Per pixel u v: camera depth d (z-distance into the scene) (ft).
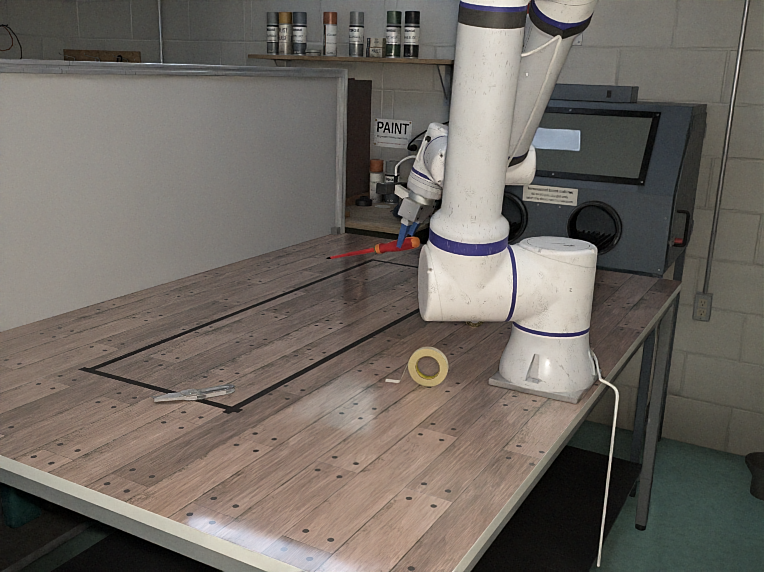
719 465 10.717
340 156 10.050
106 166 6.896
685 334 11.005
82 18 14.946
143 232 7.393
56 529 7.835
